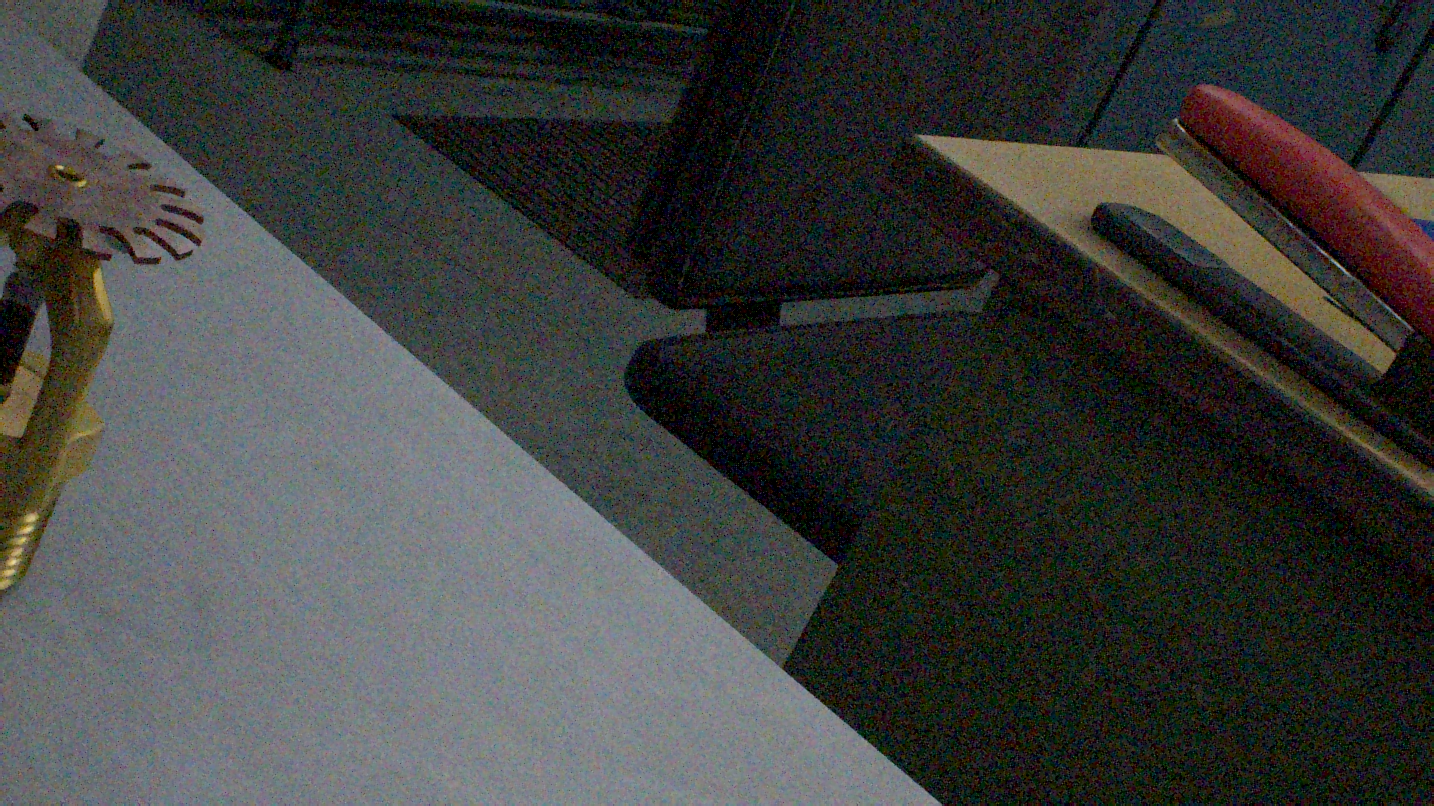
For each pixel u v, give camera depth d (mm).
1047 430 768
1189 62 3545
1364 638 711
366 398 402
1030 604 776
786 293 1490
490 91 3239
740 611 2191
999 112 1571
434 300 2501
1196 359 704
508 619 358
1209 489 737
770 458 1322
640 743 344
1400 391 698
